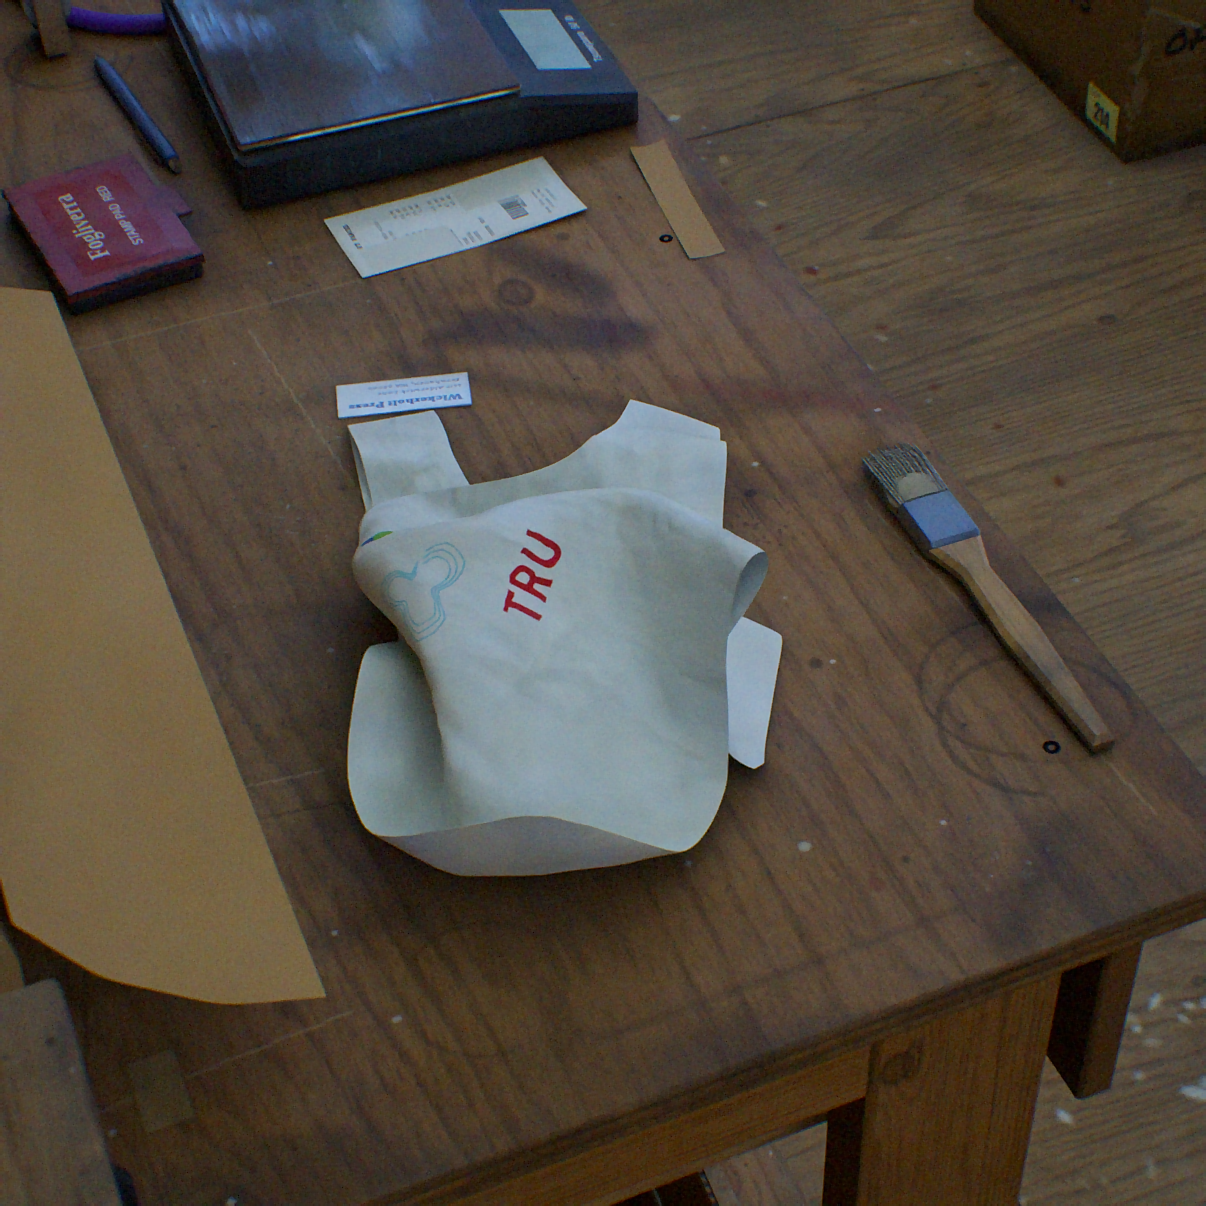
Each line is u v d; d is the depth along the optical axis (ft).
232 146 3.886
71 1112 1.828
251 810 2.725
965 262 8.564
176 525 3.334
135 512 3.132
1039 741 2.978
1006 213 8.796
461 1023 2.670
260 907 2.598
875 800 2.909
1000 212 8.802
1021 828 2.869
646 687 2.931
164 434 3.491
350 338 3.661
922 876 2.816
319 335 3.669
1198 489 7.576
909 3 10.011
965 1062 3.033
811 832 2.872
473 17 4.146
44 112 4.191
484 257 3.819
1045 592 3.186
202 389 3.571
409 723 2.897
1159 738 2.977
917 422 7.871
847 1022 2.658
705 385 3.549
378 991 2.706
